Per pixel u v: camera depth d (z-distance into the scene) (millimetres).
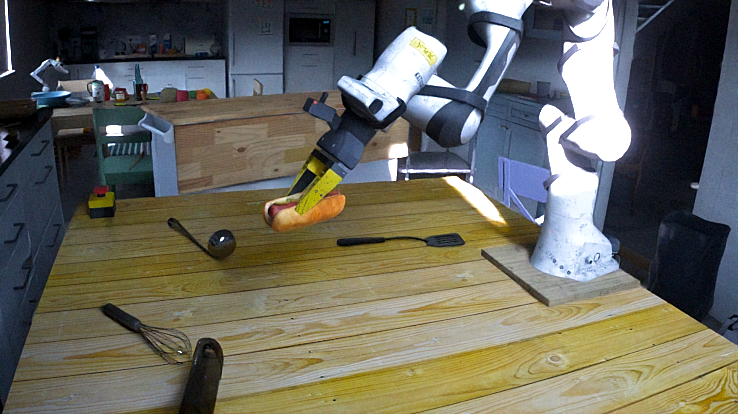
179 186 2255
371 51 6452
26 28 4291
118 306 1013
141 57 5423
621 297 1167
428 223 1543
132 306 1018
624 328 1041
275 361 890
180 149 2210
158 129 2483
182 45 6070
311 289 1137
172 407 759
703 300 2140
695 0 6517
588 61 1060
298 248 1331
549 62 3826
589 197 1167
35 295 1879
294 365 884
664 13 6349
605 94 1071
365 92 795
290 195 911
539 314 1085
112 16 5633
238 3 5555
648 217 4147
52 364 818
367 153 2911
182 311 1017
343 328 1002
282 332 975
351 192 1773
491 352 950
